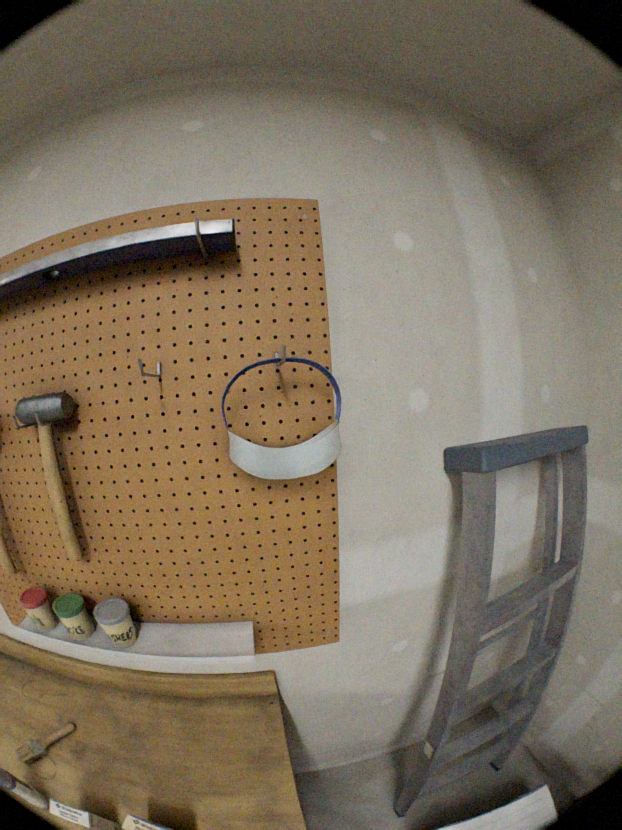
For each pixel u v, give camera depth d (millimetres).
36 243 327
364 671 560
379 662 563
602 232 407
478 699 390
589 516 590
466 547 449
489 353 521
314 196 432
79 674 410
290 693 532
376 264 463
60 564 392
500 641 663
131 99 320
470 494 451
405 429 501
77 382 377
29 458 368
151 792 160
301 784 550
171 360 403
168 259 384
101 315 374
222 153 392
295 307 426
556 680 497
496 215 500
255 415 432
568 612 434
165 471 416
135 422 401
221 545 442
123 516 410
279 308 422
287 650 487
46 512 382
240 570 452
